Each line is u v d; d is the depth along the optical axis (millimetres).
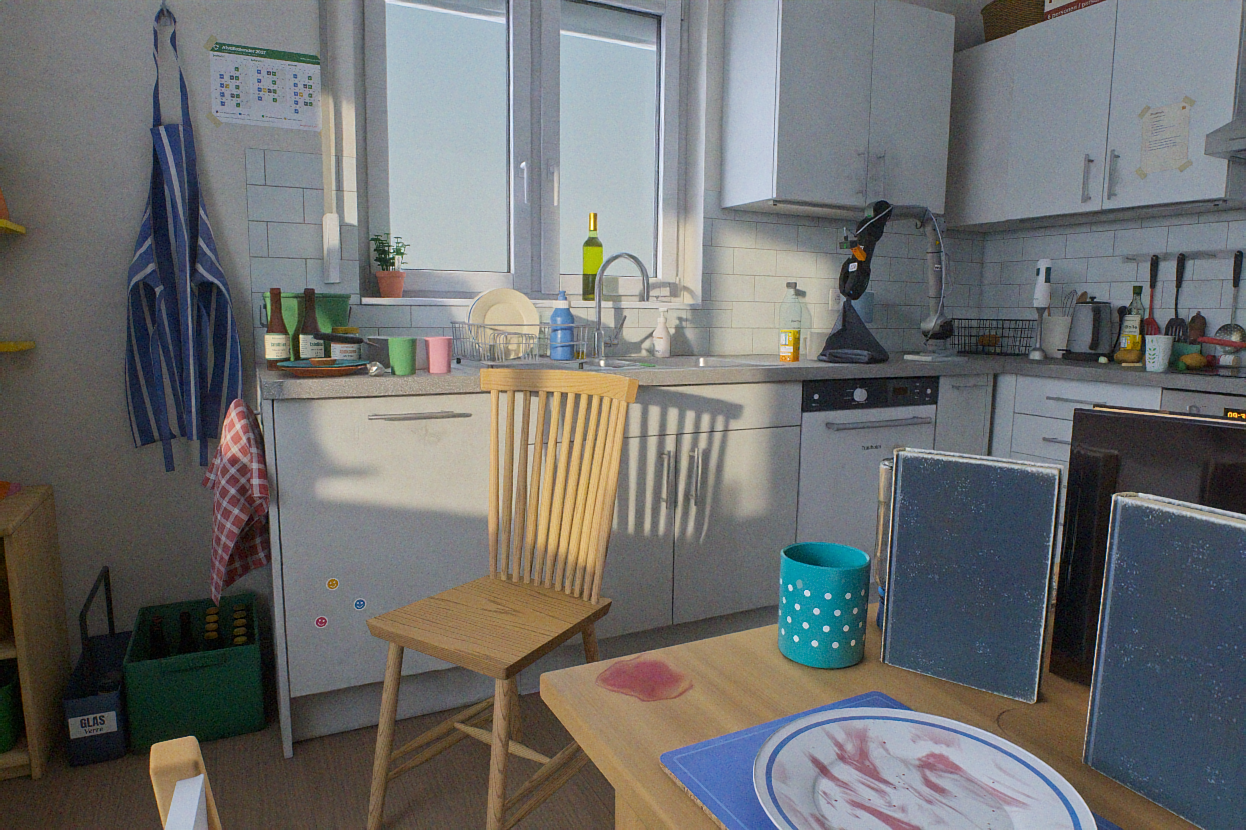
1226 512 477
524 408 1794
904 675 683
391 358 1862
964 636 658
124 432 2092
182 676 1850
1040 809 463
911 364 2533
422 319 2415
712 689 656
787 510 2428
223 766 1795
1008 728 595
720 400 2259
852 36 2610
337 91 2220
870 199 2737
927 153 2832
